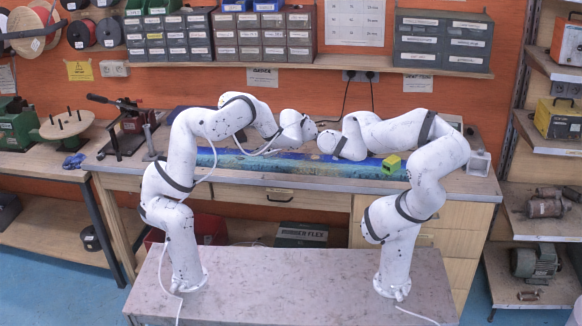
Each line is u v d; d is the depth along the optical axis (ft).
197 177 5.663
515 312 6.750
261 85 6.983
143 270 4.728
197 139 6.456
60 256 7.536
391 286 4.256
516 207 6.245
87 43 6.652
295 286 4.502
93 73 7.433
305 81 6.815
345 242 7.749
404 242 3.983
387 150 3.540
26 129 6.954
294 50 6.010
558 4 5.302
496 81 6.209
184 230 4.085
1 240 7.871
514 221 5.967
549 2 5.322
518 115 5.985
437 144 3.163
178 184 3.976
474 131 6.407
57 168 6.369
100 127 7.566
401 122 3.356
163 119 7.112
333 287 4.470
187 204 8.637
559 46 4.789
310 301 4.317
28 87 7.880
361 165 5.676
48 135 6.400
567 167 6.564
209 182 5.685
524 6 5.537
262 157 5.933
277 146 4.781
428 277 4.512
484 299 7.086
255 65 6.207
